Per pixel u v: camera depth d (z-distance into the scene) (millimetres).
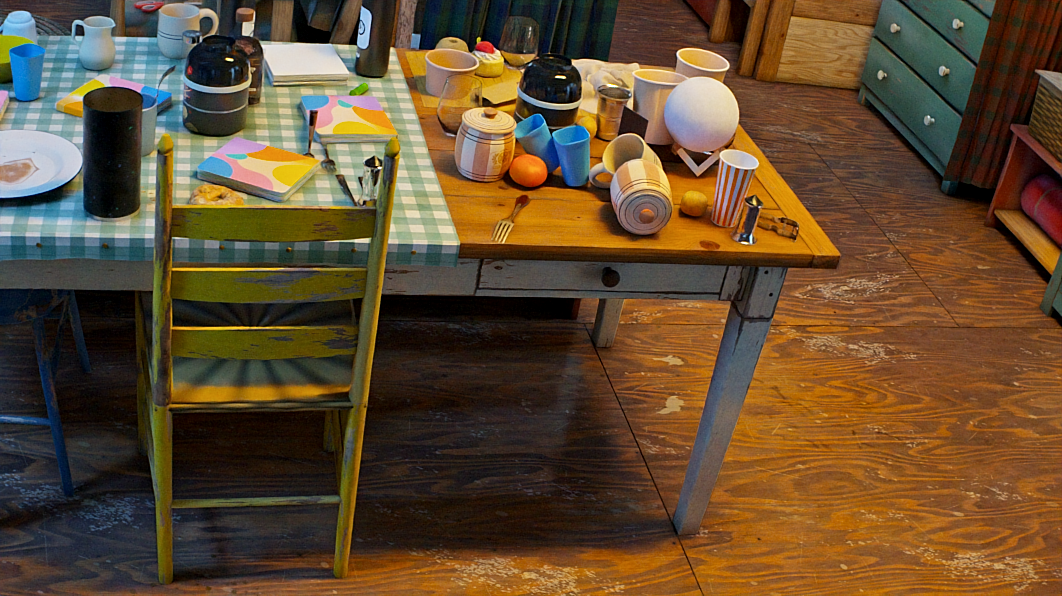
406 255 2185
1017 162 4295
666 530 2807
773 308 2482
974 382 3530
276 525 2622
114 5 3511
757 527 2861
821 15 5109
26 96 2385
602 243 2276
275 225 2012
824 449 3150
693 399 3243
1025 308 3961
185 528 2565
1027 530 2990
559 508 2814
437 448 2921
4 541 2430
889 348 3608
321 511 2681
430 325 3332
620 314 3327
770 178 2626
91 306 3153
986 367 3610
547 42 3812
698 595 2647
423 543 2653
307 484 2745
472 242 2205
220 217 1985
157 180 1924
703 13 5691
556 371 3250
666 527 2815
